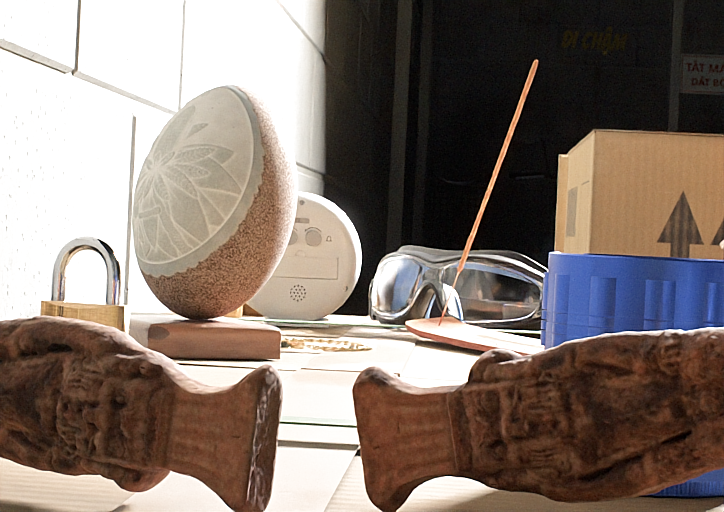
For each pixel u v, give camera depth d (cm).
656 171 147.3
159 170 85.8
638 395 37.4
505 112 851.1
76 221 114.3
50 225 107.3
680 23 624.0
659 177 147.3
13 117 97.4
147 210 85.9
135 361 39.3
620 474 37.9
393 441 40.0
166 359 39.9
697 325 45.6
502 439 38.5
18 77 98.0
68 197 111.7
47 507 39.5
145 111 138.3
